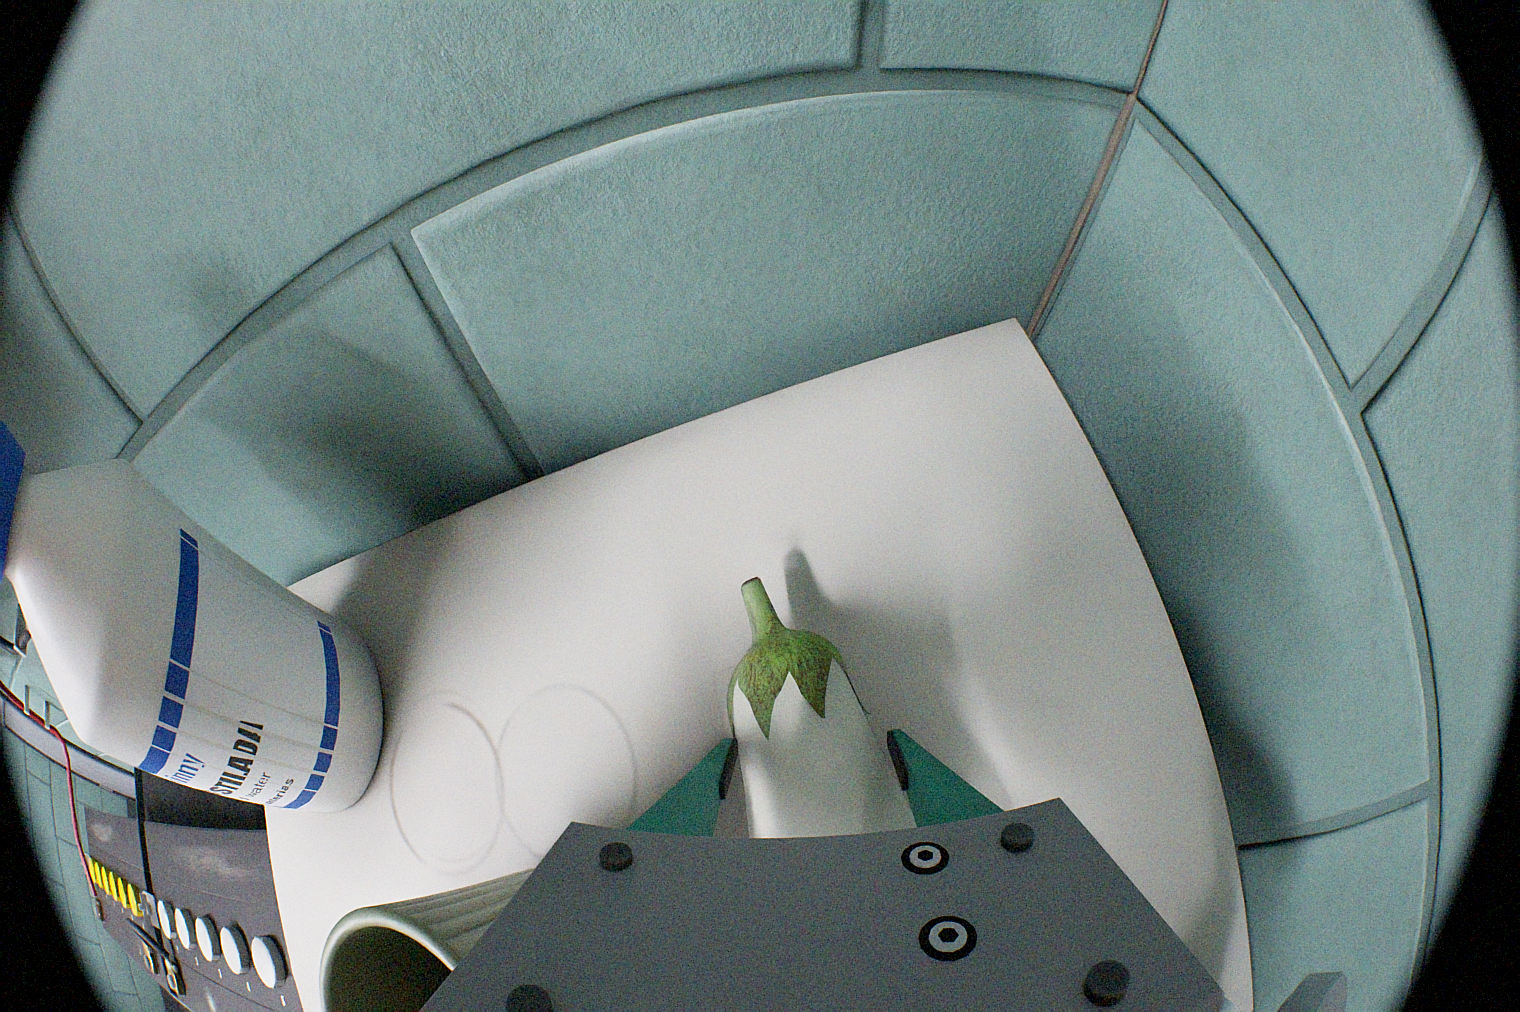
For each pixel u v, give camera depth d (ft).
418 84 0.360
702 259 0.705
